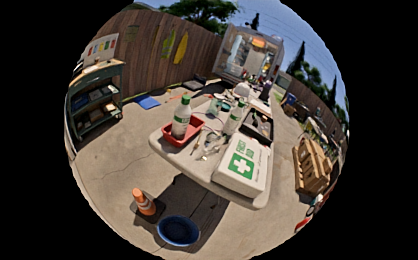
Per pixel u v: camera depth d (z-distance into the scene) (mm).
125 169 942
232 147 485
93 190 518
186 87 3074
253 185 350
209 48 3384
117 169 893
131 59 1483
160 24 1447
